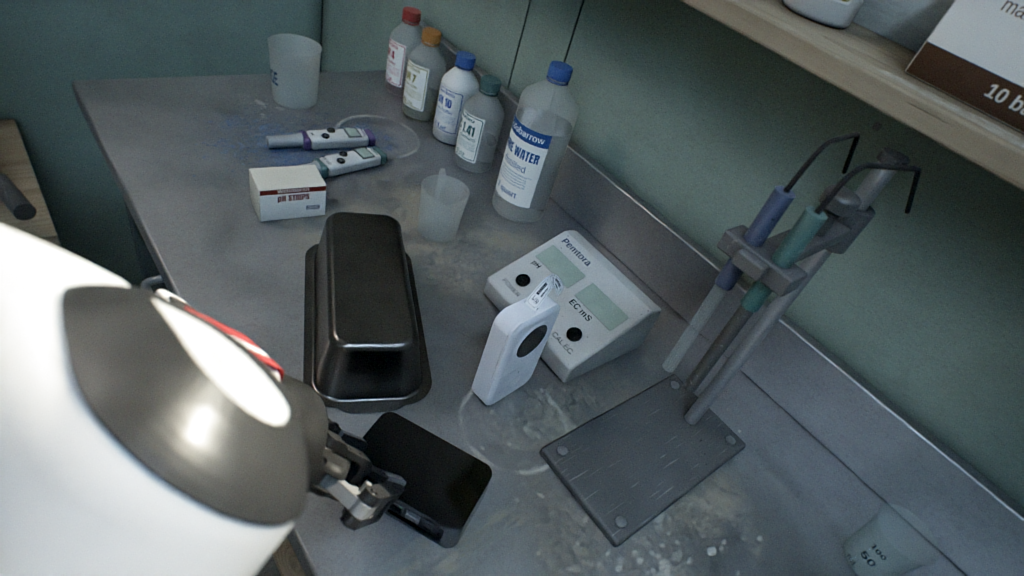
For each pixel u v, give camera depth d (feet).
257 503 0.563
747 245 1.345
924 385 2.093
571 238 2.543
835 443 2.343
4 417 0.498
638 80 2.669
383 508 1.320
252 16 4.558
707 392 2.119
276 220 2.513
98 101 2.797
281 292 2.223
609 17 2.698
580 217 3.102
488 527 1.759
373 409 1.946
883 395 2.195
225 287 2.169
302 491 0.648
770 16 1.639
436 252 2.639
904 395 2.154
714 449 2.167
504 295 2.387
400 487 1.467
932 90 1.491
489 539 1.733
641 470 2.011
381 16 4.184
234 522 0.543
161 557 0.509
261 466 0.577
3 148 3.815
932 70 1.507
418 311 2.331
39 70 3.971
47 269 0.669
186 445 0.523
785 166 2.262
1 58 3.808
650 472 2.015
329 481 1.188
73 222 4.770
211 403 0.559
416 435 1.789
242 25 4.557
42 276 0.650
